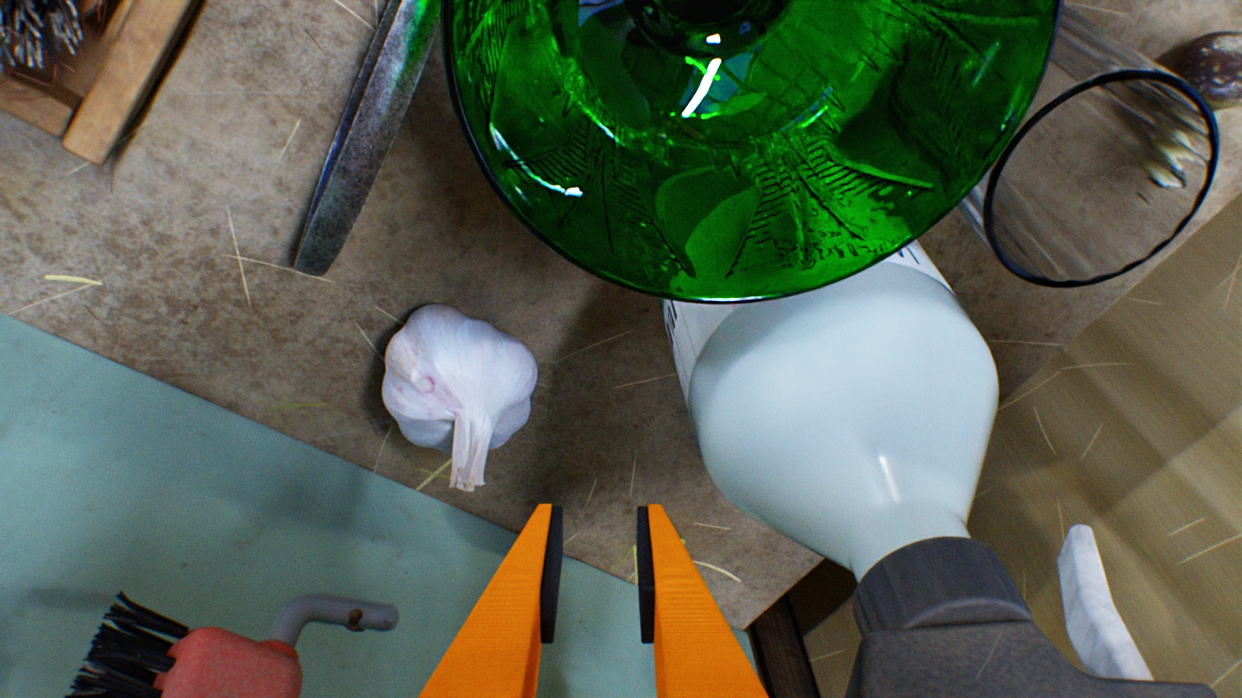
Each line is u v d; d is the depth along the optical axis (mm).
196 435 386
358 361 404
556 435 439
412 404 366
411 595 397
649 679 452
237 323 387
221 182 353
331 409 416
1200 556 422
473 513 459
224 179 353
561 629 439
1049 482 498
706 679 127
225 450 390
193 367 395
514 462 445
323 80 337
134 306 377
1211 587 412
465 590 419
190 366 395
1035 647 212
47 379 361
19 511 317
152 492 354
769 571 507
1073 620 235
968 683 203
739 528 487
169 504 355
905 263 282
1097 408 495
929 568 222
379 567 397
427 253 380
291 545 377
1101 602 230
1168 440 457
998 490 520
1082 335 523
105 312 377
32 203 349
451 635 396
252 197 358
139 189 351
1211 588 412
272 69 333
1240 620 398
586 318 406
